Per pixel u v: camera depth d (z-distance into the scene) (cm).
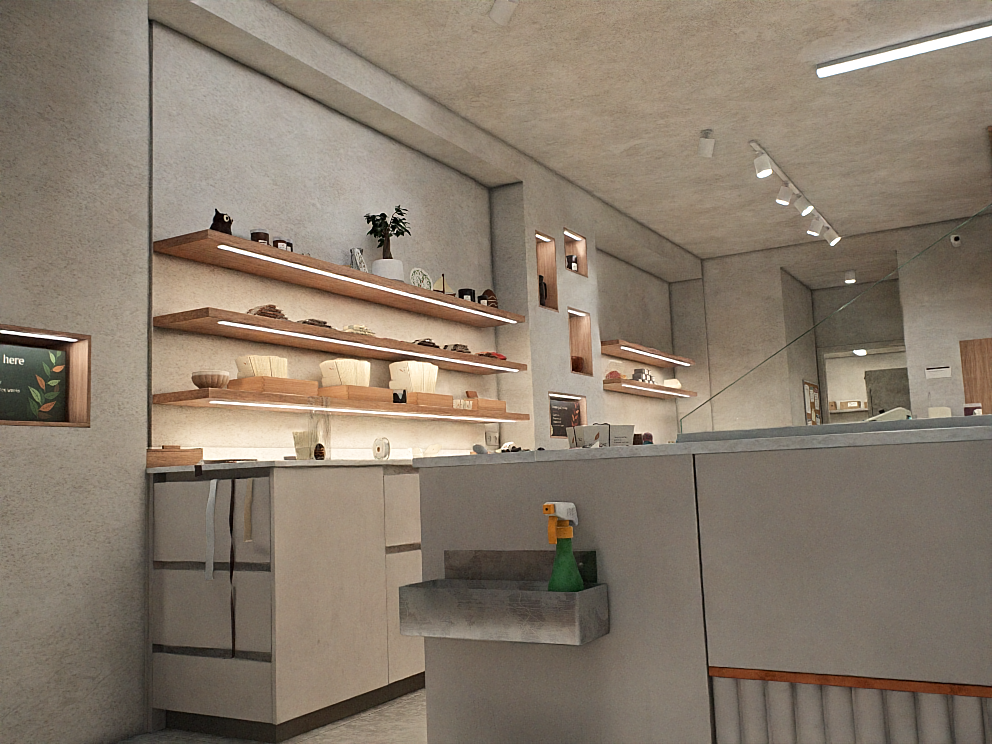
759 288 918.6
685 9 434.0
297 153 455.0
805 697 140.9
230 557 306.9
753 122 579.5
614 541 158.7
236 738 307.8
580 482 162.8
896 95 546.6
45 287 303.6
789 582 143.5
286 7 417.4
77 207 316.9
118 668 313.9
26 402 302.7
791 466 144.7
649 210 765.2
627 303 856.9
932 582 133.4
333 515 325.0
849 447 140.7
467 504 174.2
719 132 594.3
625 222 772.0
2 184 294.1
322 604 315.8
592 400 678.5
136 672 319.9
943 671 131.8
